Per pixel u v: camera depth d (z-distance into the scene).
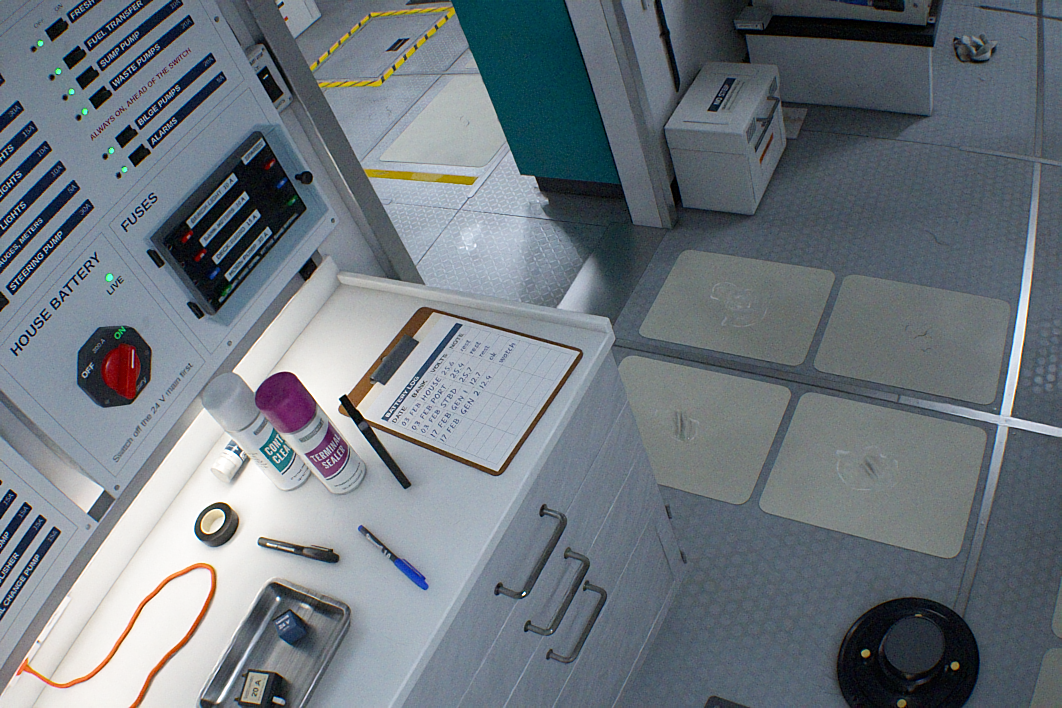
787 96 2.866
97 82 0.885
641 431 2.142
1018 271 2.083
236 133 1.079
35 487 0.914
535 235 2.798
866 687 1.522
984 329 2.001
